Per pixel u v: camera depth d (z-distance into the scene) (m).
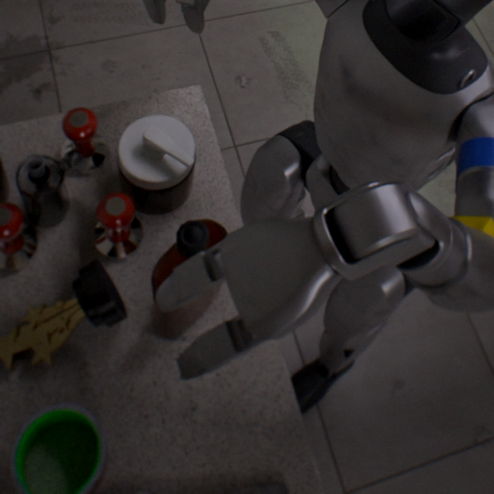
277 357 0.920
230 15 2.325
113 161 1.040
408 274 0.664
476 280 0.680
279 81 2.210
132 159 0.942
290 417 0.884
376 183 0.615
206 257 0.658
